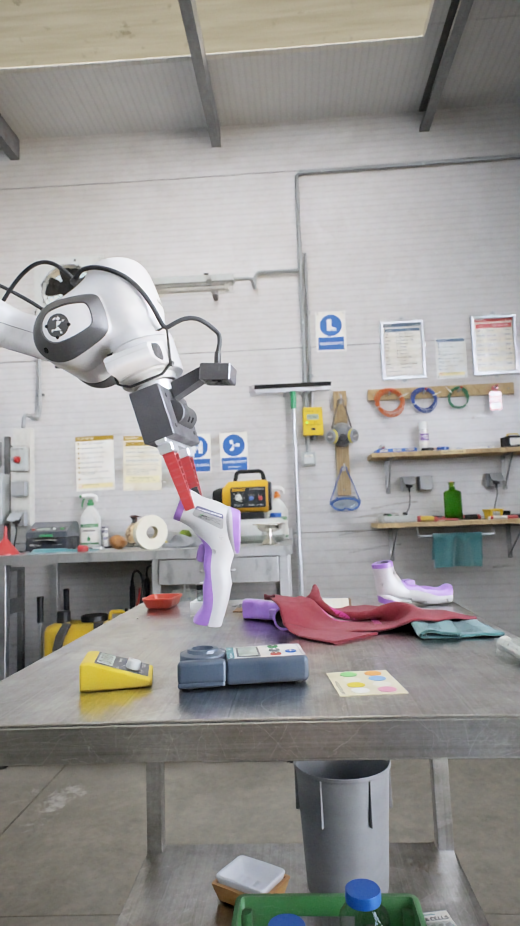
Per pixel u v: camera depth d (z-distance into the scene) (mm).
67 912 1619
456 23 2674
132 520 3094
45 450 3365
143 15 2764
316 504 3256
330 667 797
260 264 3390
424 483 3181
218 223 3425
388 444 3262
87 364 855
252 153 3450
